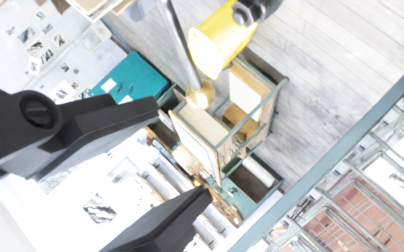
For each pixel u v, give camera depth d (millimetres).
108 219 5594
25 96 76
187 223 99
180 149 3356
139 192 5623
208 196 114
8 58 5617
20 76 6076
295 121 3145
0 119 68
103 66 6236
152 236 89
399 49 1628
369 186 2376
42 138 74
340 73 2139
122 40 5933
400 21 1502
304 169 3904
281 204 641
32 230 5743
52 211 5766
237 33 2318
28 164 85
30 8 5236
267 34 2434
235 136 3328
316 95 2549
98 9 2478
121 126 94
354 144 647
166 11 416
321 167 646
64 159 90
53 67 6387
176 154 3351
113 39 6310
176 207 101
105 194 5699
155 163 5693
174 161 5041
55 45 6144
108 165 5804
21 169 87
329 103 2497
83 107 95
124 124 96
